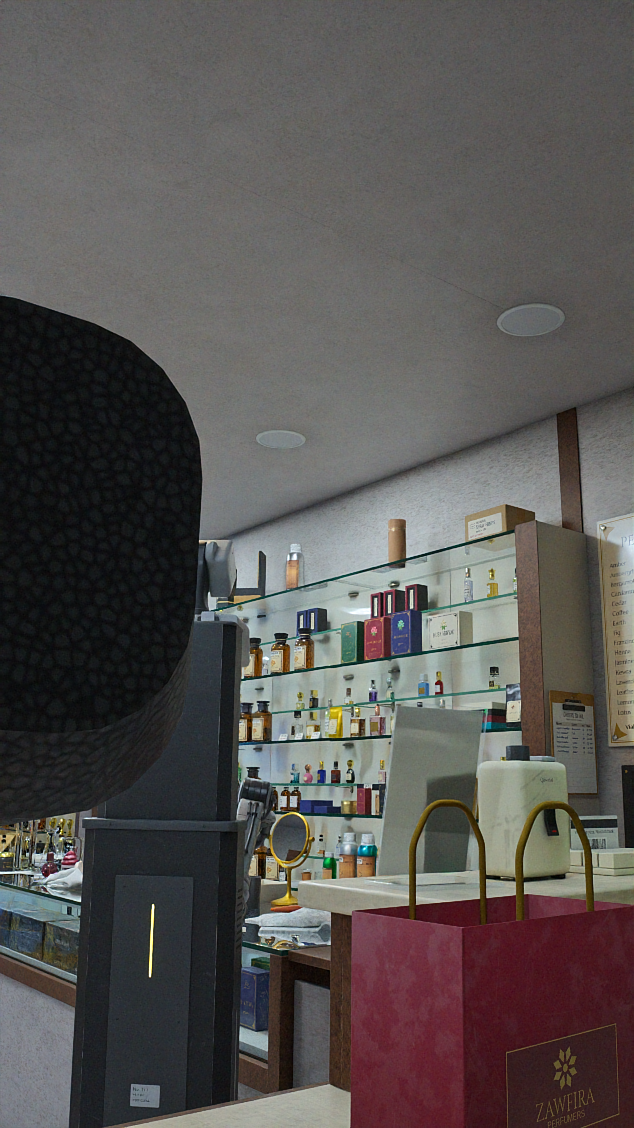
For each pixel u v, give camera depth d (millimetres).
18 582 63
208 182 2170
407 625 3595
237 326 2852
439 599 3813
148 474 71
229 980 1483
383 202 2237
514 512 3324
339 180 2157
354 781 4052
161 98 1901
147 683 68
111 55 1785
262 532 4937
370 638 3774
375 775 3953
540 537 3128
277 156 2077
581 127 1965
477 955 474
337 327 2850
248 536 5040
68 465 67
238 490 4411
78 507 67
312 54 1780
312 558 4552
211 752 1567
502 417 3513
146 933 1492
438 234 2363
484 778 987
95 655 66
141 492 70
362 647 3831
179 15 1689
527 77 1828
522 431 3601
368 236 2377
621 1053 535
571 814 544
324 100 1902
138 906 1503
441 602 3801
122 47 1765
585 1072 511
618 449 3236
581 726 3062
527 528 3154
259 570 4614
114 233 2375
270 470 4131
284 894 2768
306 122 1967
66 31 1726
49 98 1901
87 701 65
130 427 70
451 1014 467
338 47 1762
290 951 1908
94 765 68
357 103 1909
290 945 2659
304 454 3930
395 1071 489
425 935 489
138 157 2084
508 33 1720
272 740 4574
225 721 1585
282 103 1912
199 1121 757
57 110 1935
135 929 1495
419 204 2242
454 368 3114
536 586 3085
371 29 1717
